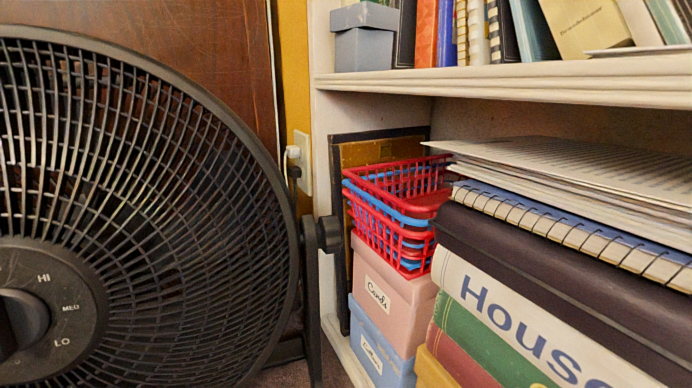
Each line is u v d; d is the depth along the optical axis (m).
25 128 0.213
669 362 0.126
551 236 0.168
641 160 0.217
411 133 0.496
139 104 0.419
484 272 0.208
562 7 0.226
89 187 0.282
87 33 0.367
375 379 0.441
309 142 0.460
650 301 0.131
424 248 0.289
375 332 0.403
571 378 0.167
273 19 0.514
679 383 0.124
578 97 0.132
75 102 0.231
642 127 0.288
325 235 0.340
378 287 0.379
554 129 0.358
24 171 0.208
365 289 0.416
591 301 0.148
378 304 0.388
